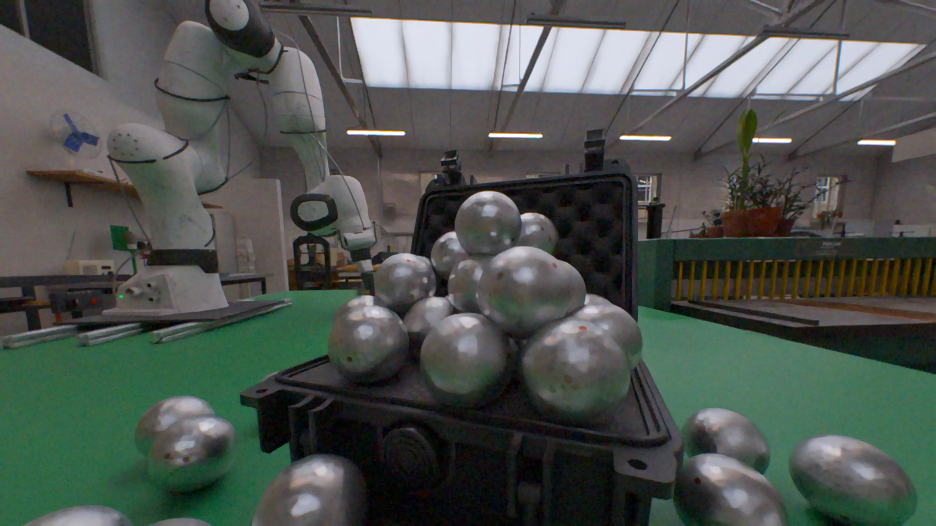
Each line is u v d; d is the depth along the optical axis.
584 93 9.494
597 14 7.649
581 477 0.121
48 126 1.798
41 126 1.767
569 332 0.118
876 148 12.146
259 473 0.209
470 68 8.673
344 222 0.790
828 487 0.156
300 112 0.730
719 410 0.197
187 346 0.528
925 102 10.374
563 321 0.125
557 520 0.127
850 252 1.021
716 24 7.975
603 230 0.273
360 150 10.936
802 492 0.169
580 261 0.262
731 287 1.067
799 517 0.168
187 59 0.667
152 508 0.180
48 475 0.209
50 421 0.281
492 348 0.129
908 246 1.036
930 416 0.271
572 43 8.223
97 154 1.897
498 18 7.624
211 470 0.187
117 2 6.055
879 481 0.147
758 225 3.476
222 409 0.300
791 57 8.832
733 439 0.180
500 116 10.068
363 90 8.808
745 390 0.328
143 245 2.282
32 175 1.723
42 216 1.762
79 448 0.239
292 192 10.918
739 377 0.363
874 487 0.147
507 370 0.134
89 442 0.247
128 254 2.241
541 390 0.116
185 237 0.711
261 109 9.451
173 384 0.363
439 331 0.135
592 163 0.293
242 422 0.275
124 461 0.223
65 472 0.212
